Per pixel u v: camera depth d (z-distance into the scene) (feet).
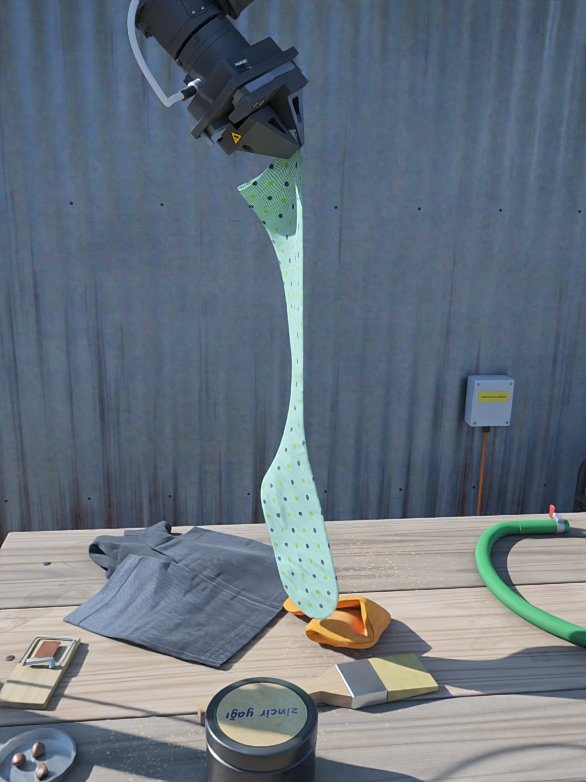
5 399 6.697
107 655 2.449
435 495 7.502
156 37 2.078
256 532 3.299
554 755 2.068
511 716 2.213
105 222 6.346
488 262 6.852
